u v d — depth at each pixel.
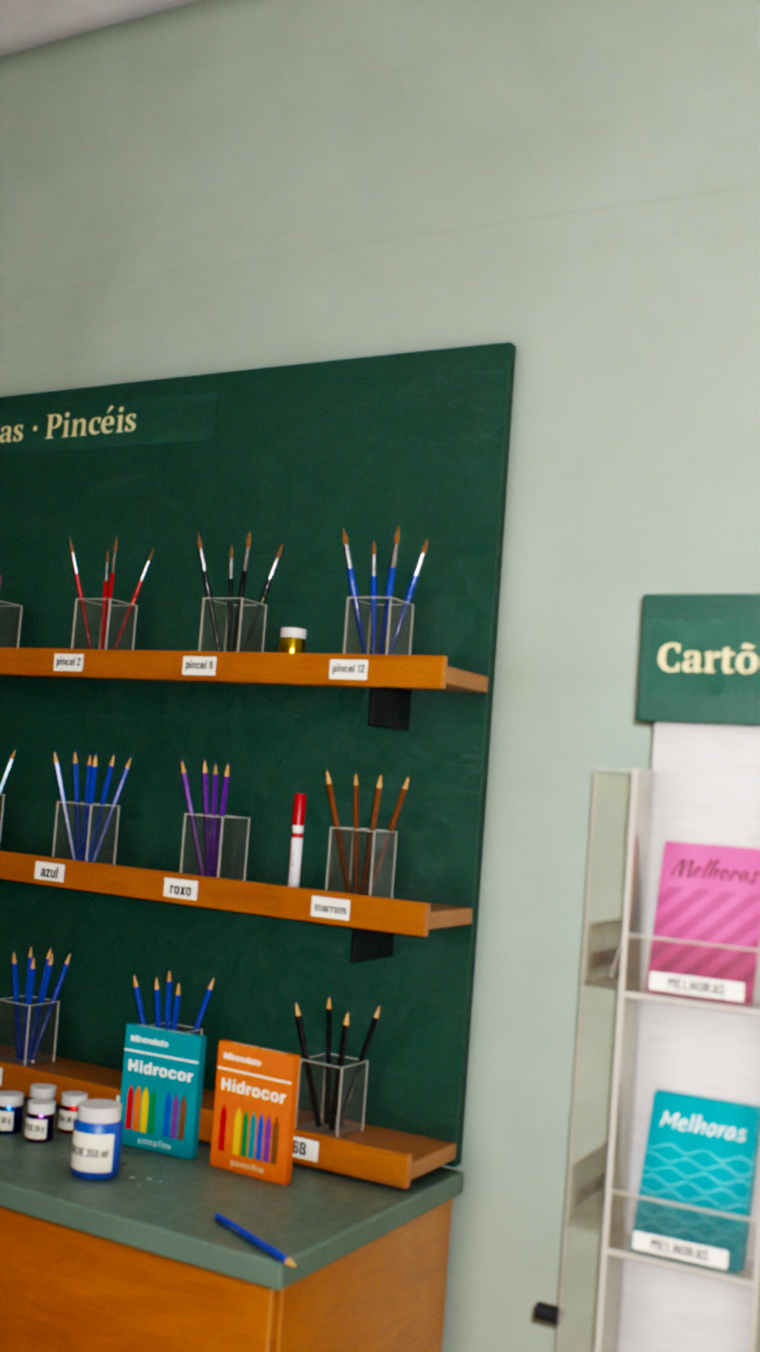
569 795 1.774
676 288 1.778
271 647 2.005
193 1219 1.492
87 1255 1.509
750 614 1.303
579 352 1.836
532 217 1.894
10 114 2.440
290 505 2.016
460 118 1.969
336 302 2.040
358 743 1.915
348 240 2.042
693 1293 1.272
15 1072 1.974
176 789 2.062
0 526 2.305
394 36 2.043
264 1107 1.672
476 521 1.862
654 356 1.783
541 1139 1.741
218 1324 1.416
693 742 1.332
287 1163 1.649
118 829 2.108
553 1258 1.715
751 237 1.735
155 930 2.052
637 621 1.755
